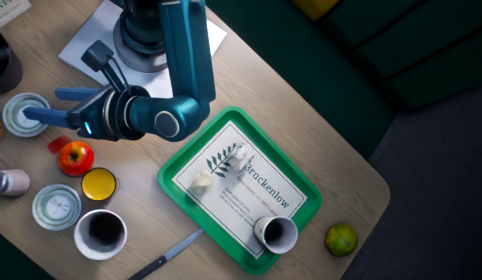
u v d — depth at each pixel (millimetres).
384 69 1181
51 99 704
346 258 851
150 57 716
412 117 1918
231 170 792
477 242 1945
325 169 867
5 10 674
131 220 718
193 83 378
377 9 1029
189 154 768
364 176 898
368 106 1285
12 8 684
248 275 774
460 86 1043
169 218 742
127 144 737
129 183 728
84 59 355
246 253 777
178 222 746
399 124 1883
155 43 669
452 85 1059
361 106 1274
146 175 740
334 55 1274
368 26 1093
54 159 691
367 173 901
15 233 651
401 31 1034
